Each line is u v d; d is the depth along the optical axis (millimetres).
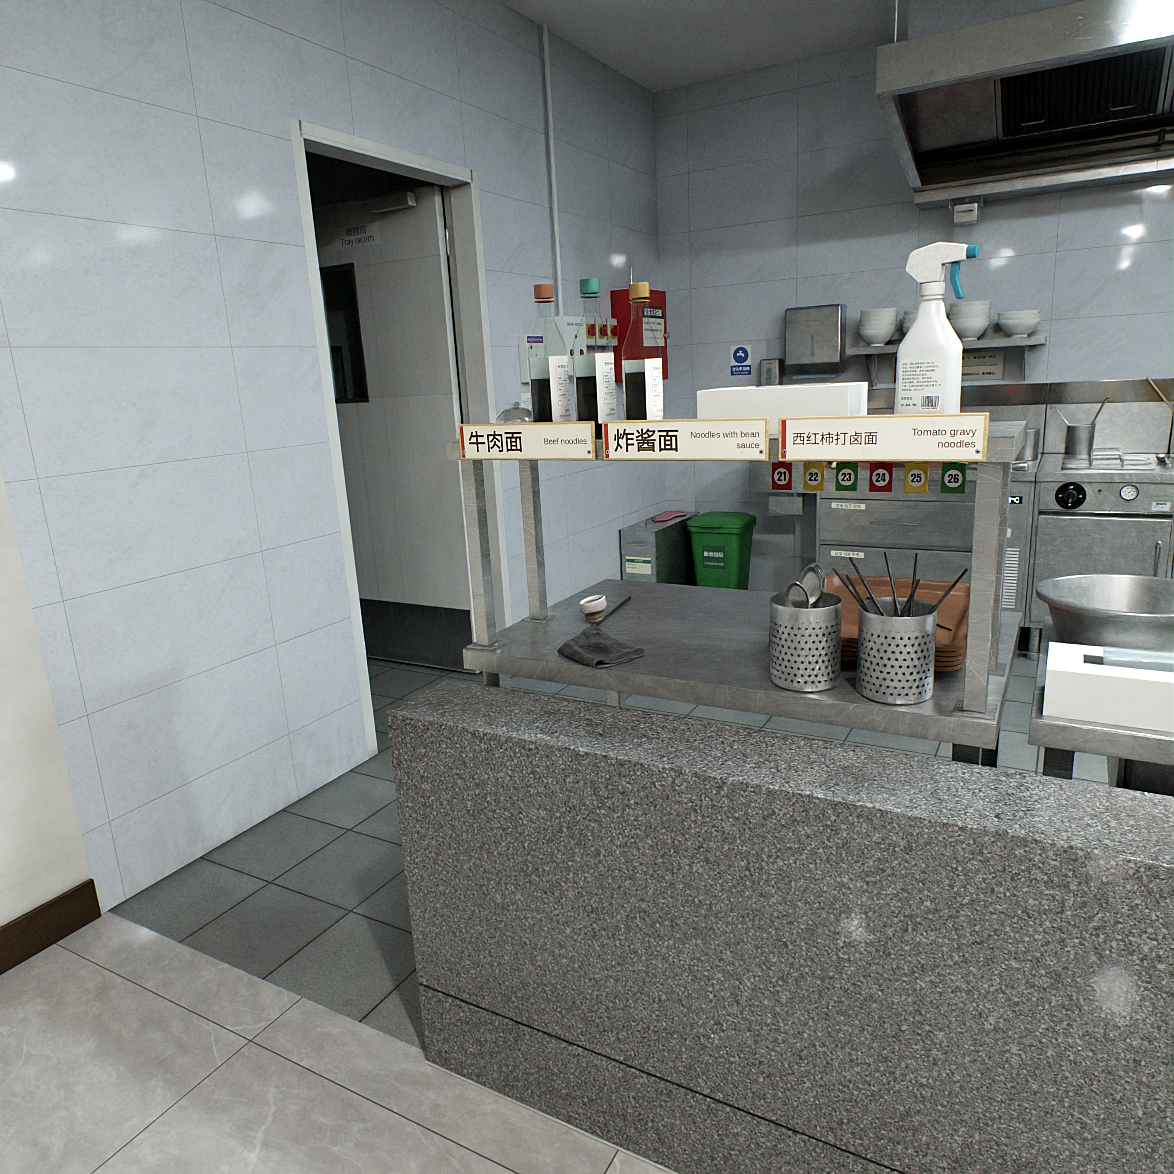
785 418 1237
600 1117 1478
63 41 1982
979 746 1210
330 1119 1562
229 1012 1845
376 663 4099
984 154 3639
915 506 3736
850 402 1265
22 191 1930
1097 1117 1047
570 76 3872
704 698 1411
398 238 3500
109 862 2232
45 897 2094
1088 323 3888
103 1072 1700
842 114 4179
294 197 2587
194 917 2187
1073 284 3881
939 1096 1146
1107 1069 1027
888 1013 1154
